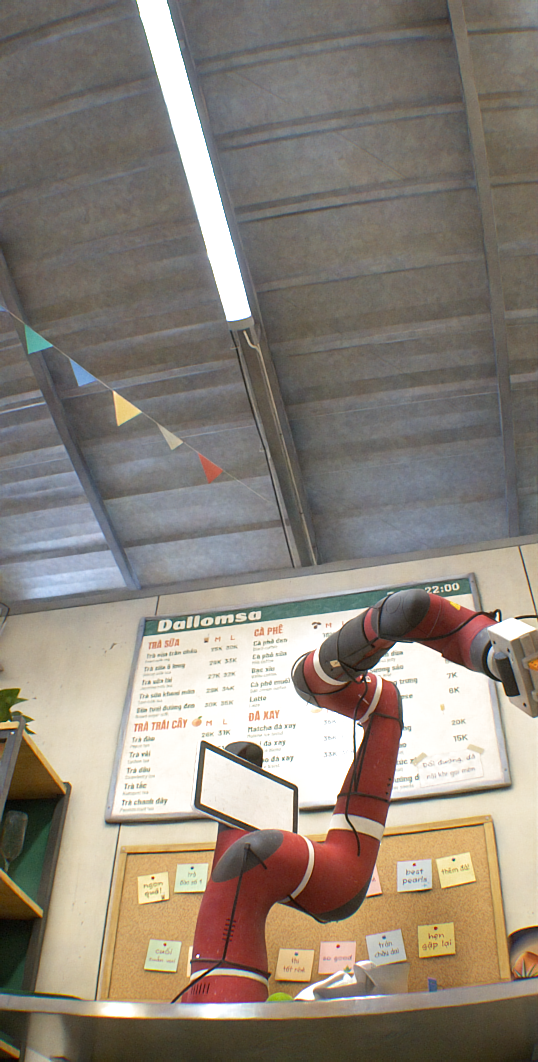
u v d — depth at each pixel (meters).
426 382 2.817
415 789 1.904
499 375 2.709
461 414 2.895
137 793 2.058
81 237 2.499
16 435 3.034
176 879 1.846
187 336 2.740
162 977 1.659
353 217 2.429
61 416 2.899
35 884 1.879
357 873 1.492
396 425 2.942
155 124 2.241
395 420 2.925
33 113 2.188
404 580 2.443
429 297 2.600
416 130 2.223
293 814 1.651
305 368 2.806
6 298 2.583
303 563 3.002
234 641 2.390
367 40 2.022
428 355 2.743
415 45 2.039
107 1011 1.168
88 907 1.839
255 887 1.377
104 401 2.924
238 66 2.097
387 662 2.213
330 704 1.673
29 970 1.682
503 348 2.640
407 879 1.731
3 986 1.673
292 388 2.859
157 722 2.223
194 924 1.749
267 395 2.545
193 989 1.276
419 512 3.173
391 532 3.275
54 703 2.365
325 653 1.546
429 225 2.431
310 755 2.043
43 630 2.613
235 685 2.266
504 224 2.404
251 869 1.388
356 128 2.231
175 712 2.237
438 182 2.312
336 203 2.380
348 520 3.217
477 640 1.287
